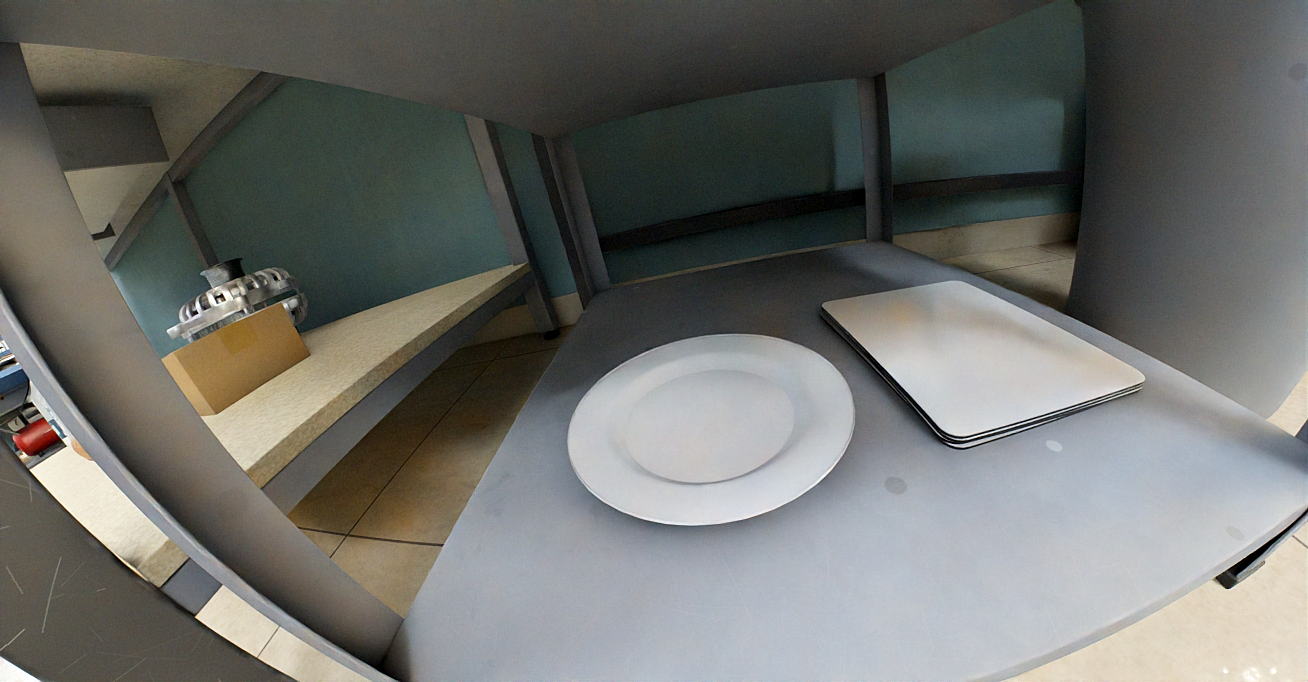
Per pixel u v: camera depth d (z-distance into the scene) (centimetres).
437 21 13.1
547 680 11.2
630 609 13.7
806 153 61.2
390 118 60.3
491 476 23.9
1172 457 9.8
